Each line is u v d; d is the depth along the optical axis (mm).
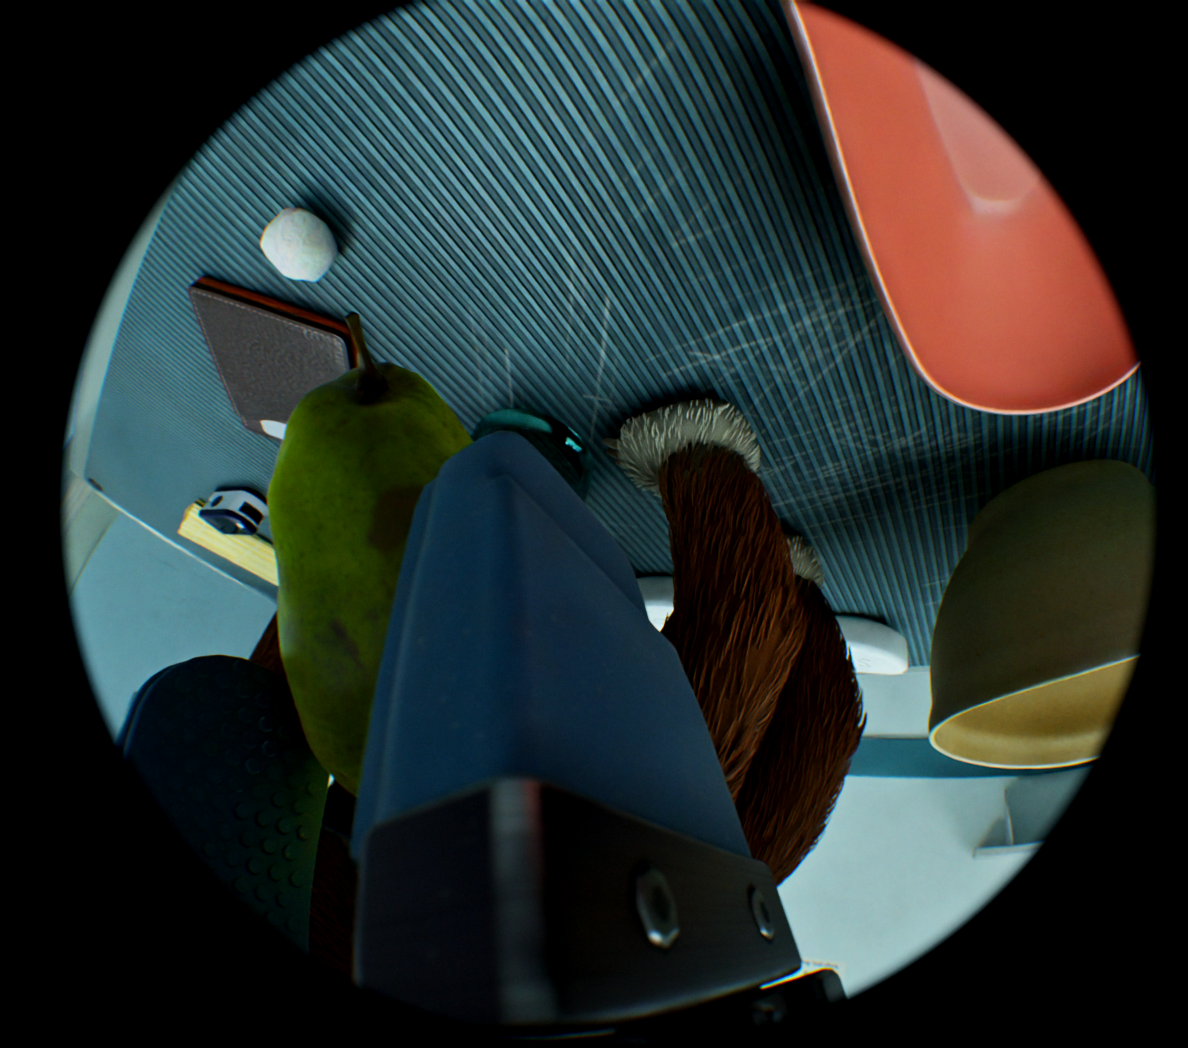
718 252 155
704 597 142
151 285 210
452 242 171
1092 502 156
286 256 159
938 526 239
